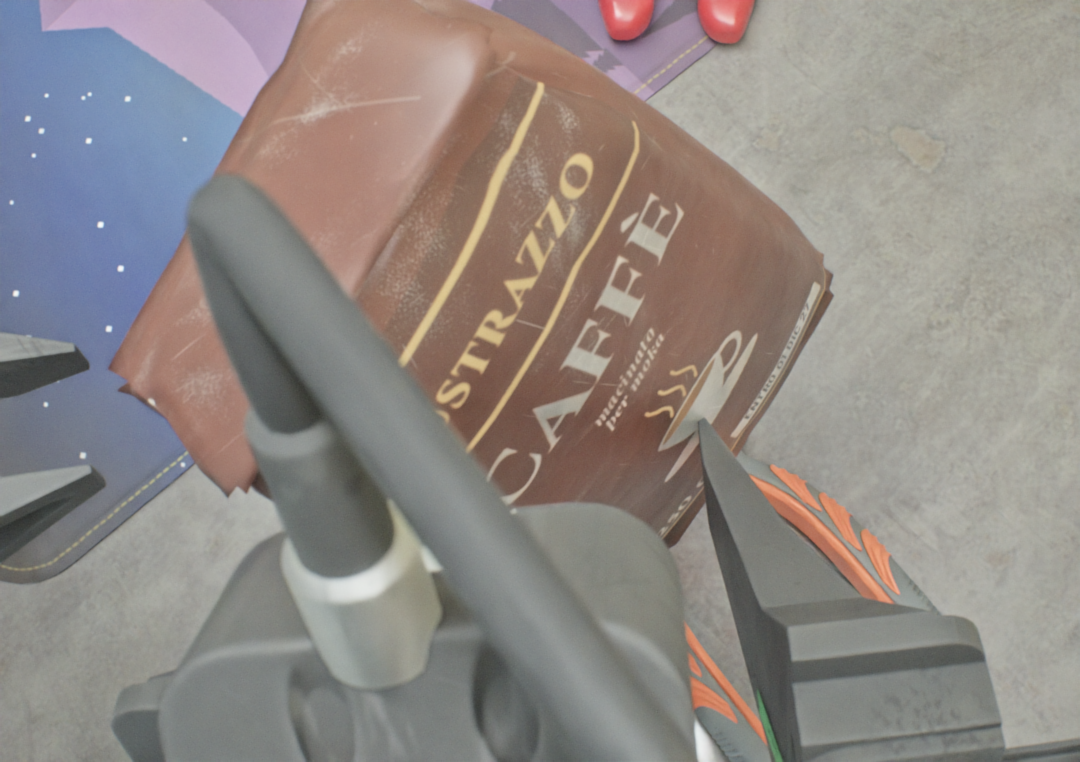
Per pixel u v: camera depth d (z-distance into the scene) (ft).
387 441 0.234
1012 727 1.168
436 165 0.582
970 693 0.606
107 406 1.339
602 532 0.409
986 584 1.214
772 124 1.387
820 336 1.307
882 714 0.605
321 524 0.319
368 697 0.363
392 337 0.601
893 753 0.594
